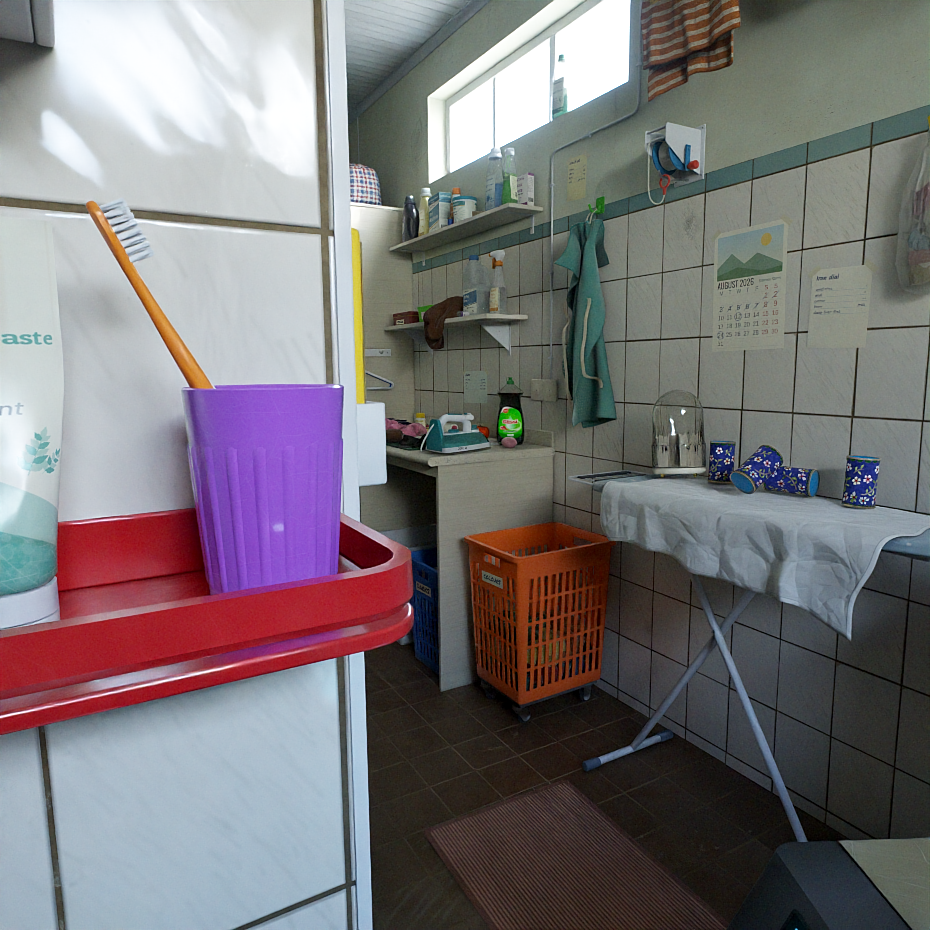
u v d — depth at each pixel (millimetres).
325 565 312
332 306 393
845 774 1714
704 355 1997
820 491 1715
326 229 387
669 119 2044
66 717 227
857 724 1677
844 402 1644
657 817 1811
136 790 368
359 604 275
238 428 281
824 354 1680
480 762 2069
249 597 253
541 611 2214
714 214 1930
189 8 339
